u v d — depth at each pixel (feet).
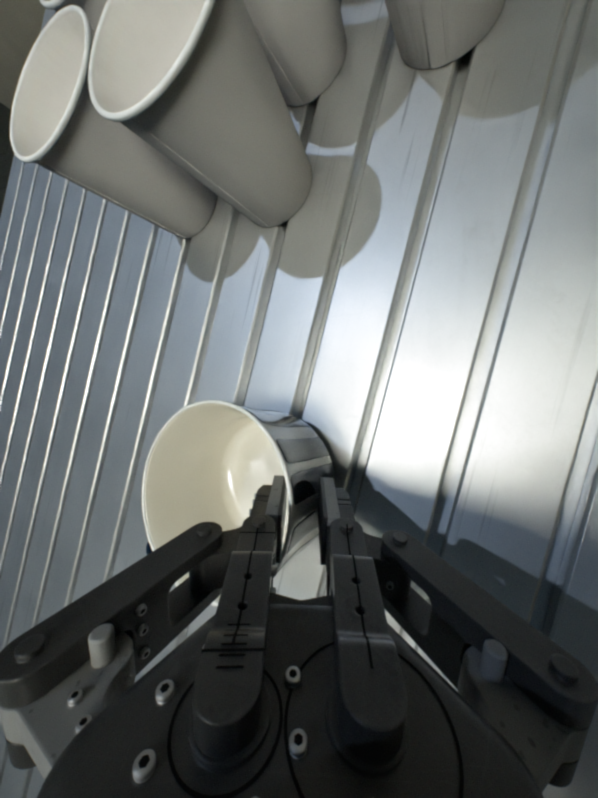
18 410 1.347
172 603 0.327
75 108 0.541
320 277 0.698
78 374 1.129
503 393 0.517
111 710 0.187
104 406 1.037
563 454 0.474
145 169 0.684
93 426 1.056
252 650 0.197
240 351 0.786
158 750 0.169
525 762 0.188
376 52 0.682
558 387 0.484
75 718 0.197
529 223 0.525
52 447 1.168
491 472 0.515
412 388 0.585
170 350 0.909
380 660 0.195
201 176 0.592
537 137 0.561
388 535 0.357
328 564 0.372
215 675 0.182
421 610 0.334
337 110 0.716
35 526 1.175
